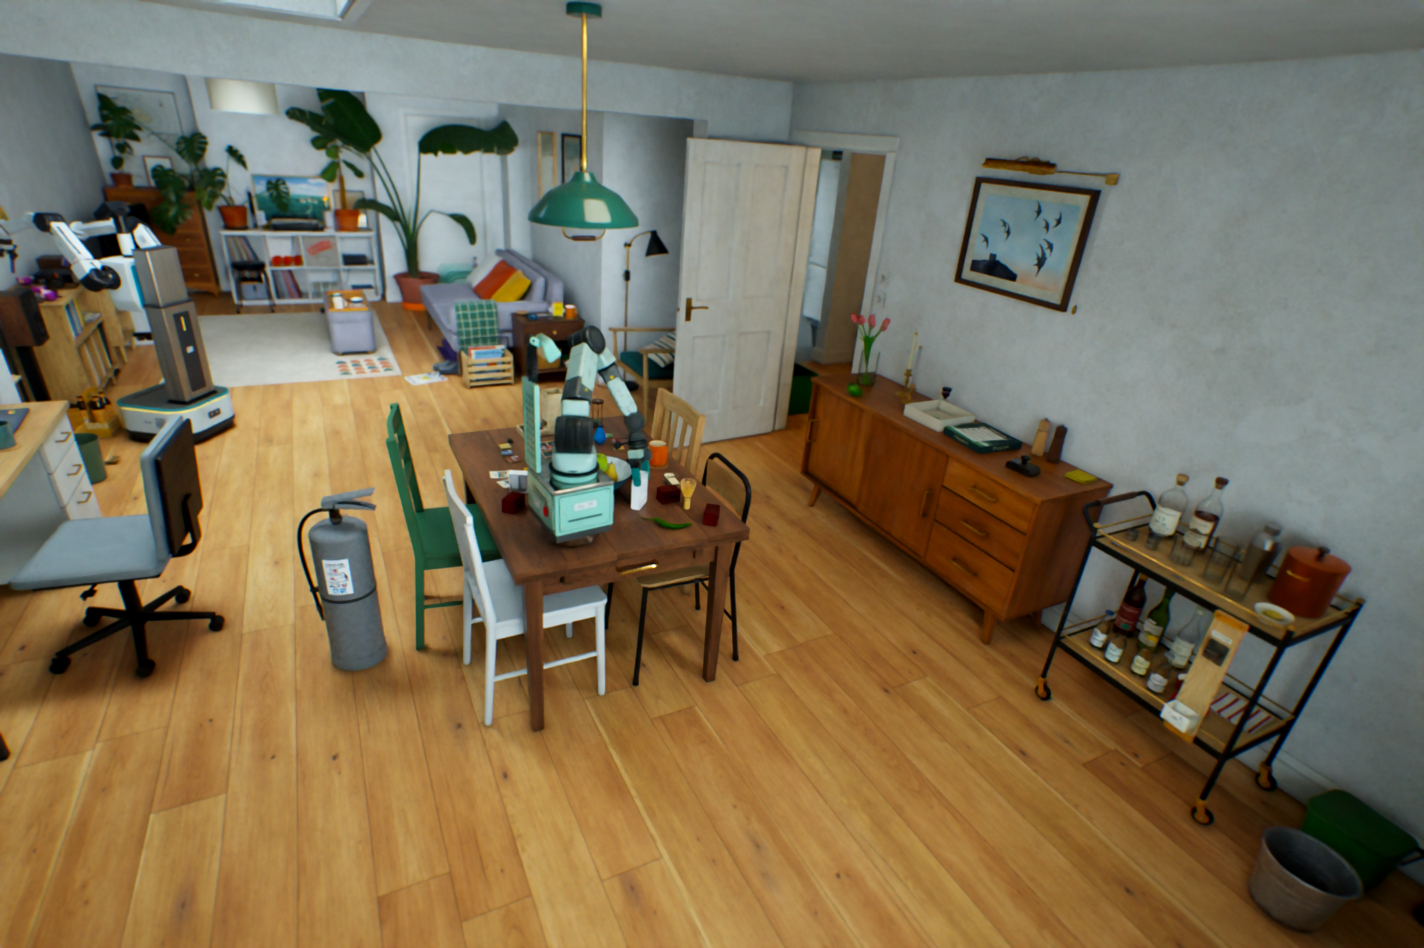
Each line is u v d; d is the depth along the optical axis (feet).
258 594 10.828
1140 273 9.404
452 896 6.849
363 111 23.938
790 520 14.065
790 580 12.164
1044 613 11.443
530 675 8.364
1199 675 7.880
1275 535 7.966
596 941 6.560
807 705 9.501
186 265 25.739
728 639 10.638
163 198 24.695
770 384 17.448
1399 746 7.754
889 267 13.539
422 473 14.813
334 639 9.319
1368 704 7.924
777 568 12.475
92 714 8.567
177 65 10.945
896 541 12.229
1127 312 9.630
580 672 9.783
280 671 9.398
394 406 9.609
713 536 8.482
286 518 12.855
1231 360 8.600
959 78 11.502
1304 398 8.016
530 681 8.410
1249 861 7.808
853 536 13.662
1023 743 9.128
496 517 8.512
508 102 13.068
